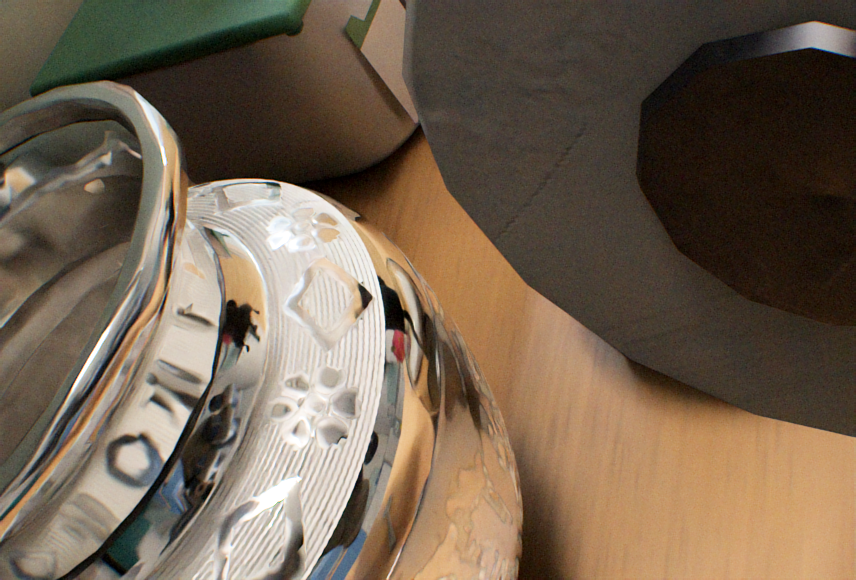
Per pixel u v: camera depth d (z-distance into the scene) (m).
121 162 0.148
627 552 0.185
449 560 0.138
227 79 0.256
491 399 0.165
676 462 0.190
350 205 0.284
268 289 0.143
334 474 0.125
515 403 0.217
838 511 0.169
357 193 0.286
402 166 0.282
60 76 0.275
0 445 0.197
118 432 0.115
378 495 0.126
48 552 0.117
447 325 0.154
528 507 0.201
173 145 0.124
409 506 0.130
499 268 0.242
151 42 0.256
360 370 0.132
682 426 0.194
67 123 0.151
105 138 0.147
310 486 0.123
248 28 0.234
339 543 0.122
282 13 0.228
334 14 0.247
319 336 0.135
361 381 0.131
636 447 0.196
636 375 0.205
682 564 0.178
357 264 0.145
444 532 0.136
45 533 0.114
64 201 0.161
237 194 0.164
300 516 0.122
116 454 0.116
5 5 0.430
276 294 0.142
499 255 0.244
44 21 0.449
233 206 0.161
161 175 0.118
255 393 0.131
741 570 0.172
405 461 0.130
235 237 0.154
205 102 0.268
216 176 0.304
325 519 0.122
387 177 0.283
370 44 0.258
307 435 0.126
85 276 0.197
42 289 0.173
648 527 0.185
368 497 0.125
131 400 0.116
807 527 0.170
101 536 0.120
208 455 0.126
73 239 0.167
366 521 0.124
